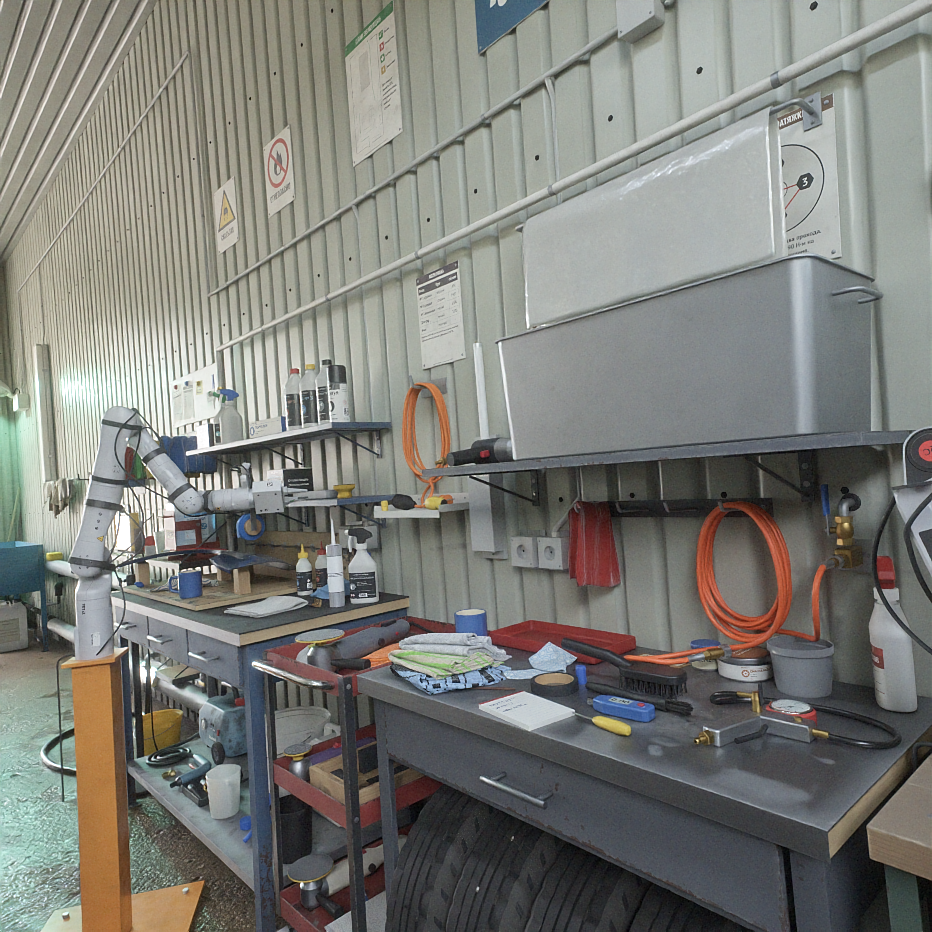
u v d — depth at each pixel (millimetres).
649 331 1190
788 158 1306
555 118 1733
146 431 2081
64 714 4195
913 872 724
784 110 1321
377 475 2395
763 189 1250
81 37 3995
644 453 1199
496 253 1918
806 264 1005
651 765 972
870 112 1206
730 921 1042
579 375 1312
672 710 1164
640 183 1440
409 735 1420
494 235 1919
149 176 4000
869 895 914
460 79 1985
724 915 921
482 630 1651
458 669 1381
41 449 6191
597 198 1525
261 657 1944
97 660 1952
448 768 1328
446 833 1424
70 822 2783
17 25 3908
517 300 1851
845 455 1255
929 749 1056
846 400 1098
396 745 1457
